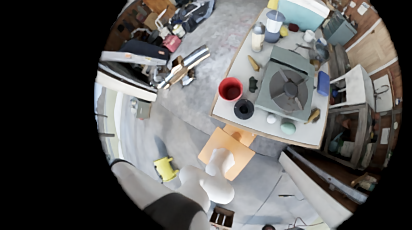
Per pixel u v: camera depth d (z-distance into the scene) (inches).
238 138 39.35
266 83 15.41
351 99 27.02
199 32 64.49
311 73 15.89
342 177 12.93
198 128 48.71
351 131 32.74
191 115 50.18
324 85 17.24
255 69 18.28
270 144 47.06
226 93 17.76
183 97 52.42
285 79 14.99
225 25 65.16
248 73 19.08
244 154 22.77
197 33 64.33
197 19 63.64
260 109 17.63
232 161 21.19
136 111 34.40
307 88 15.17
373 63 16.58
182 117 49.85
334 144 33.06
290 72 15.74
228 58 57.43
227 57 57.61
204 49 41.54
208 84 53.94
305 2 11.83
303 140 16.26
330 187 9.71
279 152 45.98
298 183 20.56
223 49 59.11
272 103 14.75
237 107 16.05
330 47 52.05
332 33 47.38
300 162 31.17
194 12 54.73
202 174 10.03
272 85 15.23
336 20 36.74
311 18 15.93
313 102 17.82
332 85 53.99
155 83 36.24
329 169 22.31
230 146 23.22
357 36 26.30
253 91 17.87
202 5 55.66
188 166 10.29
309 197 12.12
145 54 31.65
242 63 19.57
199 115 50.23
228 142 23.45
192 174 8.67
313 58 19.06
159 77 35.20
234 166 21.98
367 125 14.48
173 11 72.93
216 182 9.75
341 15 27.54
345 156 26.05
